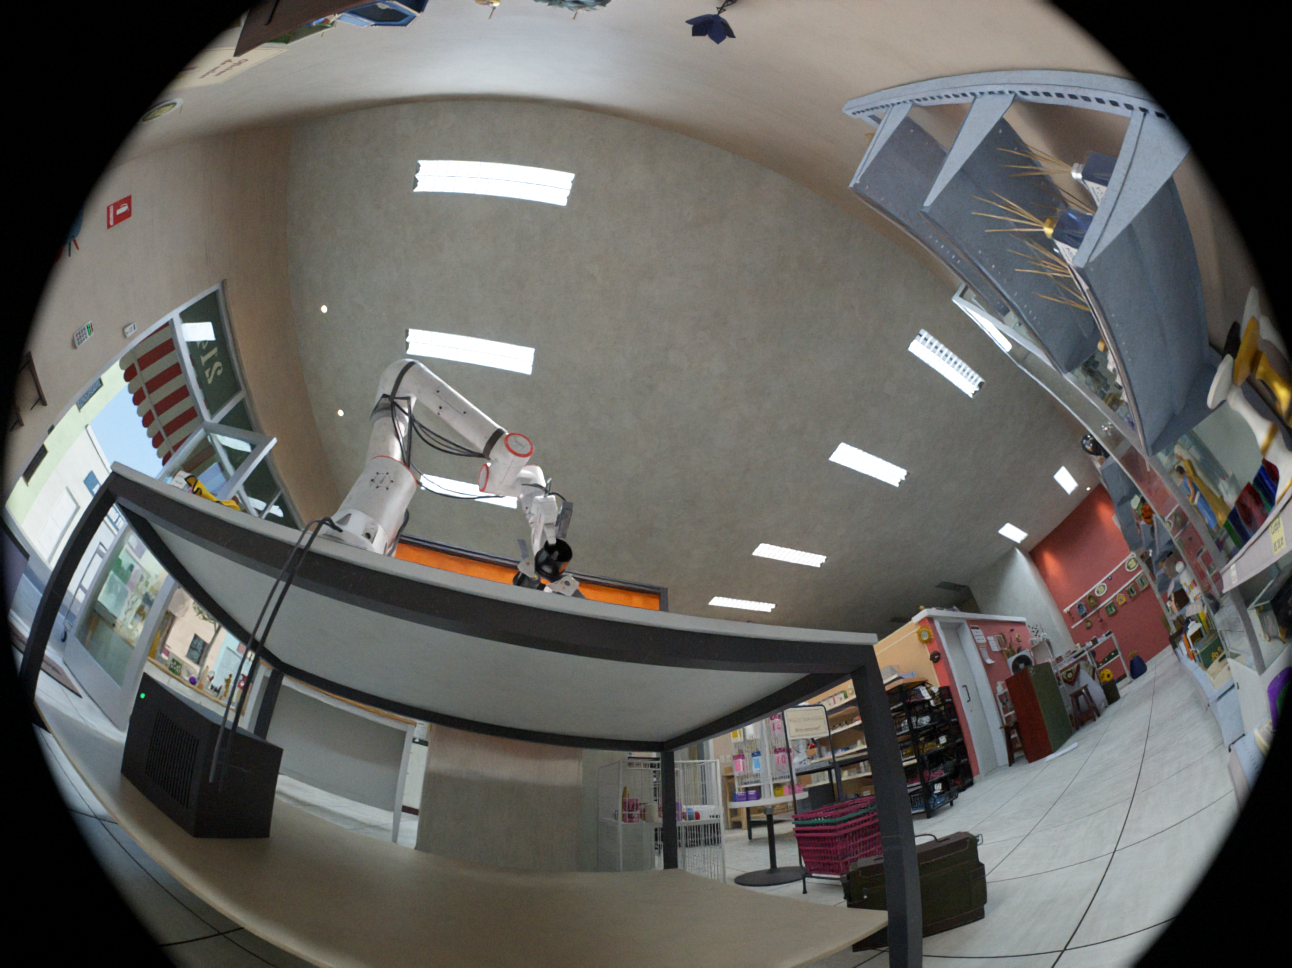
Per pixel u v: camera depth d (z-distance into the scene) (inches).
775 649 23.90
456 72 27.78
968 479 153.35
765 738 72.30
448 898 19.43
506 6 10.16
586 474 151.58
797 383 120.57
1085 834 13.57
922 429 132.38
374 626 23.87
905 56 7.92
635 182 72.81
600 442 139.67
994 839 31.17
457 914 16.51
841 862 38.11
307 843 17.94
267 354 77.36
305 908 7.45
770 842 60.58
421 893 18.54
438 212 72.13
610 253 88.34
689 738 50.16
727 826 161.90
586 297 98.19
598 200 76.30
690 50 19.12
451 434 132.96
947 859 19.80
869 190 21.68
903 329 101.04
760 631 24.01
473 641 24.55
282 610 23.71
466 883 25.19
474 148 59.73
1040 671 92.85
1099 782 23.12
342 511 19.48
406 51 15.40
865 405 125.80
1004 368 104.86
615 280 94.63
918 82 9.93
